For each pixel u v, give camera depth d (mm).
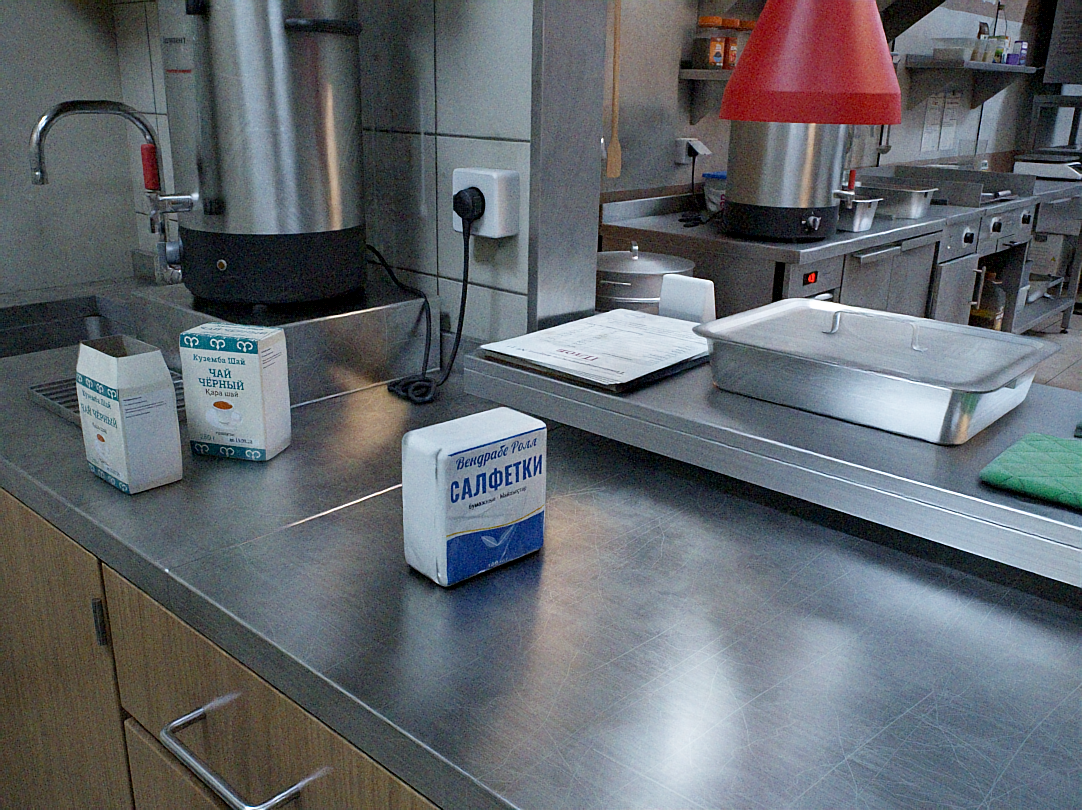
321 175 1215
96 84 1866
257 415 1031
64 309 1792
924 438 919
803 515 946
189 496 957
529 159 1227
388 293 1372
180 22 1141
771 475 925
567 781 577
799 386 991
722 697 660
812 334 1067
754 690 669
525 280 1280
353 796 683
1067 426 975
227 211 1196
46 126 1529
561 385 1086
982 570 845
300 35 1151
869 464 864
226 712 797
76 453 1059
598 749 606
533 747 606
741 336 1051
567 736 617
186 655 826
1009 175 4293
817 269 2799
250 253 1210
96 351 945
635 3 3012
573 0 1190
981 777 589
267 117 1161
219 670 787
